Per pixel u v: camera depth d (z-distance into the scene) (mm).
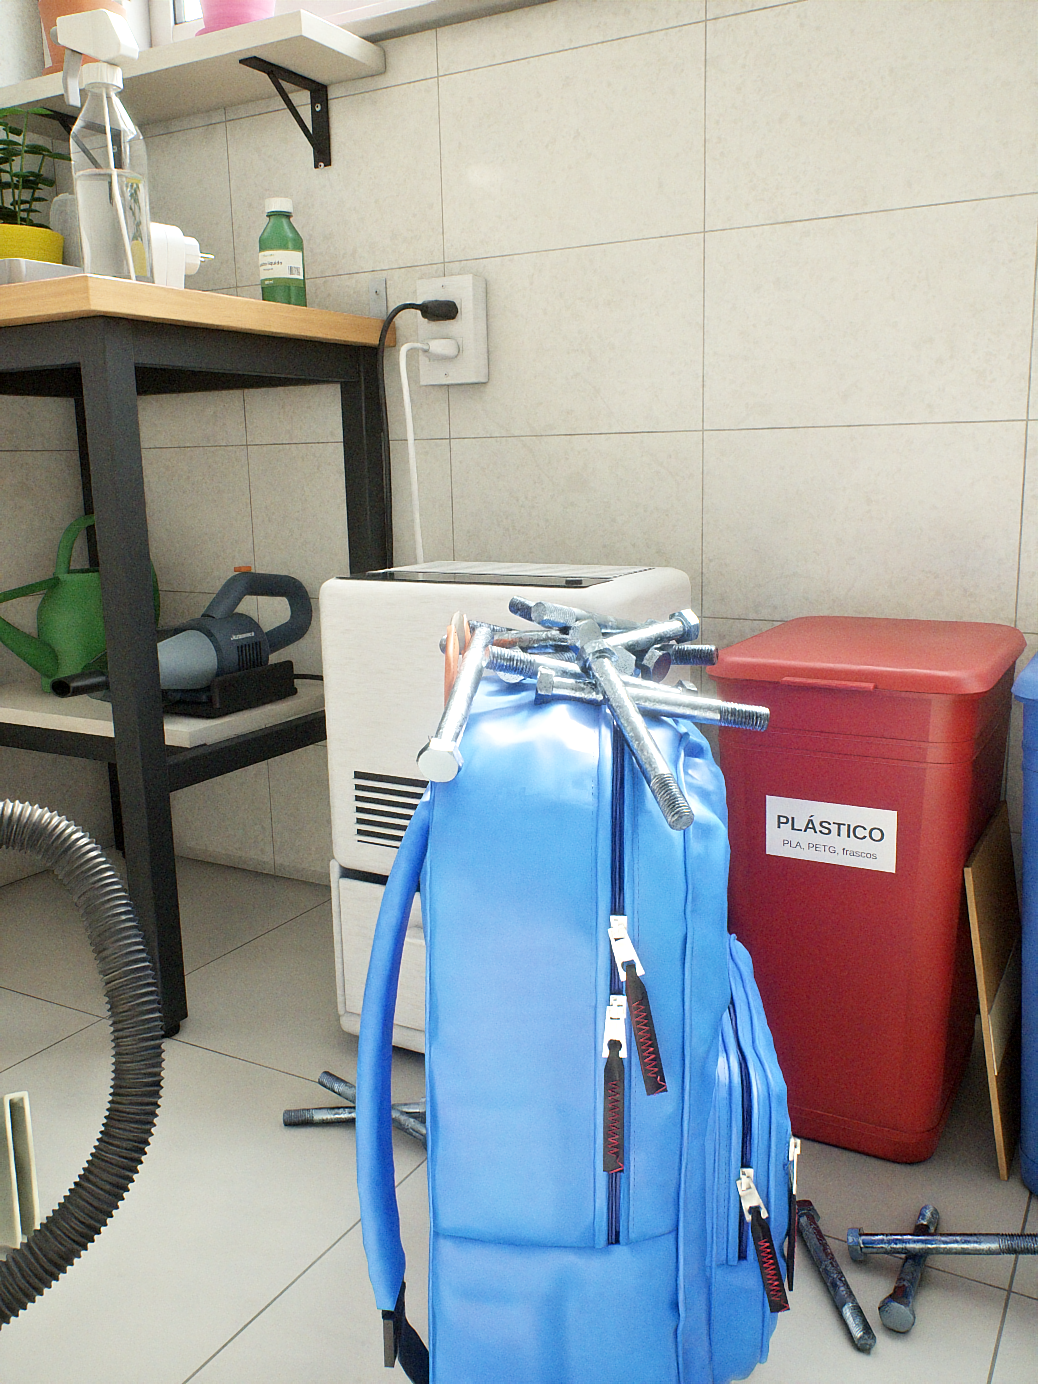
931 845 889
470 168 1327
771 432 1213
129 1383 750
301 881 1645
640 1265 601
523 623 987
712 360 1230
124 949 738
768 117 1159
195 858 1745
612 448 1303
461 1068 590
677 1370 619
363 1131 617
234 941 1443
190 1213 920
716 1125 617
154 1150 1005
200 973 1354
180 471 1622
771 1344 772
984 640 987
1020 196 1065
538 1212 592
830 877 933
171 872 1183
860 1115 967
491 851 583
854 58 1112
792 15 1132
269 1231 896
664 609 1063
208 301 1142
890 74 1099
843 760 907
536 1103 586
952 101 1078
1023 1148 921
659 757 595
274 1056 1161
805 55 1133
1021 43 1043
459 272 1357
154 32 1593
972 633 1026
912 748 879
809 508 1208
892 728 883
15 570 1631
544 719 631
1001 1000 968
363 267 1419
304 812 1622
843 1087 969
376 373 1415
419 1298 821
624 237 1253
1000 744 1030
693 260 1221
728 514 1251
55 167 1636
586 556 1342
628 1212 597
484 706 665
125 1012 725
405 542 1460
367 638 1070
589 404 1307
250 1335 790
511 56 1279
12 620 1632
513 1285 599
